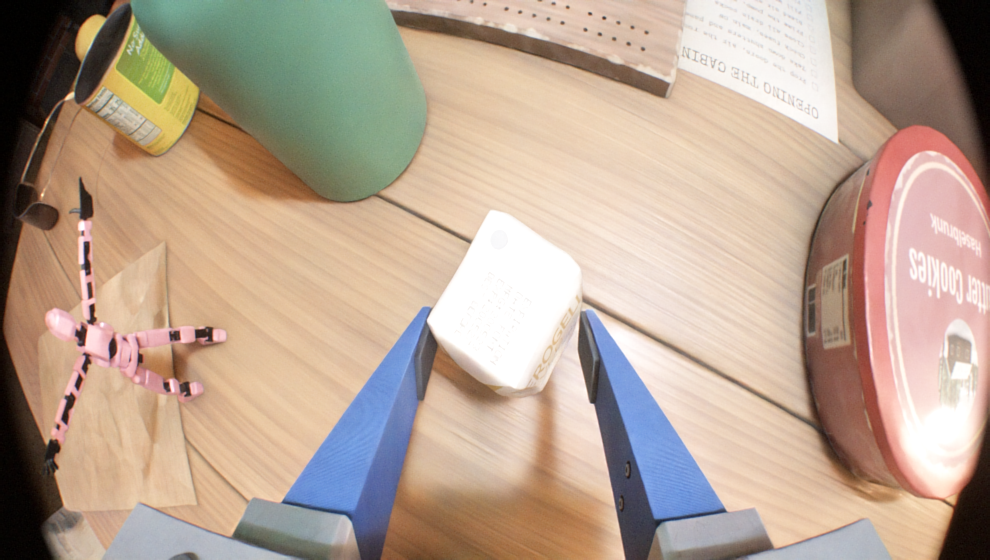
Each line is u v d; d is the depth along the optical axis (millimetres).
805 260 232
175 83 268
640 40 243
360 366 252
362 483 85
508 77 270
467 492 235
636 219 248
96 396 272
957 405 140
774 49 254
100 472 261
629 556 89
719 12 262
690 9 265
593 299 244
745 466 219
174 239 284
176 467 253
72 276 301
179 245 282
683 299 238
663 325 237
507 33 258
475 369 147
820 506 208
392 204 275
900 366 151
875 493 201
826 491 209
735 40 258
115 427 265
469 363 146
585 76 264
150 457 257
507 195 258
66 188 324
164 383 221
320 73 162
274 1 121
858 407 171
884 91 218
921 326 151
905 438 145
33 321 307
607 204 251
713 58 257
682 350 235
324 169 221
